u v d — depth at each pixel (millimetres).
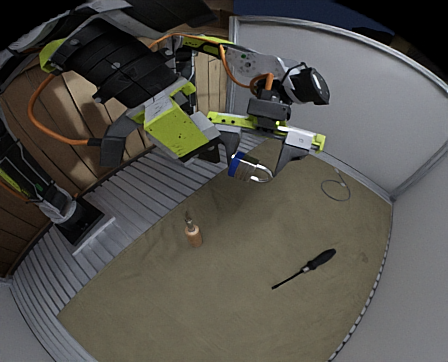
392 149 366
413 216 325
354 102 330
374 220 447
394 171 425
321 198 485
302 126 579
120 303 340
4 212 512
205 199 479
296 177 526
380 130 348
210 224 441
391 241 396
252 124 218
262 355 280
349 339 271
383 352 142
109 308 332
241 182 510
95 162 882
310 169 550
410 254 273
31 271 359
